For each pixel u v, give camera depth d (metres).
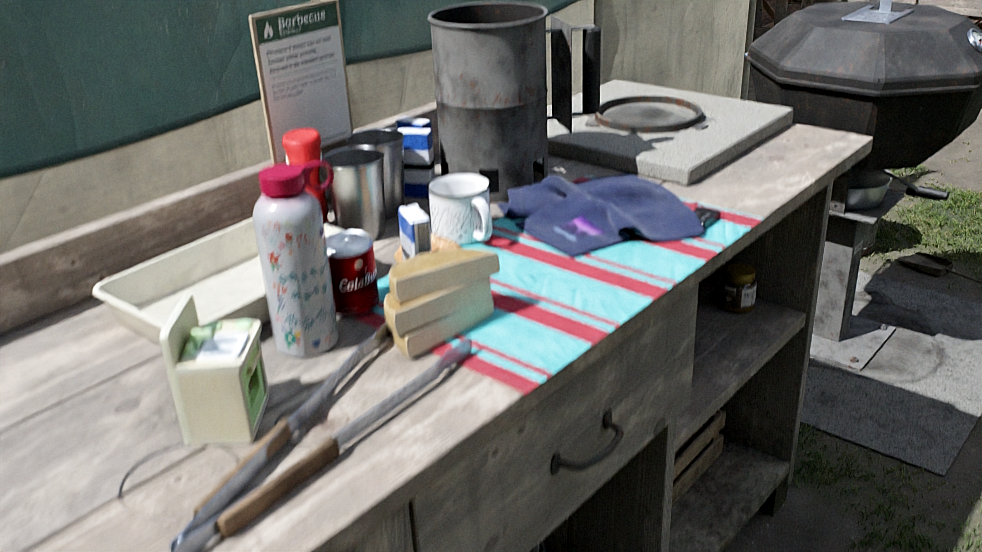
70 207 1.397
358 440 0.890
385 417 0.922
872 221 2.311
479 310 1.078
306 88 1.355
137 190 1.473
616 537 1.570
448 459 0.877
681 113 1.693
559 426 1.068
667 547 1.527
